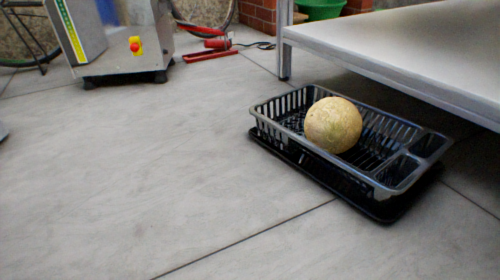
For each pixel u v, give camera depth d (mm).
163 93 1196
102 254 562
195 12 2081
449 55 756
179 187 716
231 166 775
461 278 486
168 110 1065
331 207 638
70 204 682
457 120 916
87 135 945
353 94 1105
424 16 1164
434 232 568
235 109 1046
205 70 1399
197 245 572
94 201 687
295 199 664
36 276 526
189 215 638
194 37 1948
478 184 672
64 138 936
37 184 748
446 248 537
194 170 768
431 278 490
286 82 1230
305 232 586
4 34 1644
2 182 761
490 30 956
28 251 573
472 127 878
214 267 530
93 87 1271
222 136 901
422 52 784
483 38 879
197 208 655
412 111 977
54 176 773
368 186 653
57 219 643
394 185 672
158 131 944
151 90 1229
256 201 665
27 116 1085
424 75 649
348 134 671
